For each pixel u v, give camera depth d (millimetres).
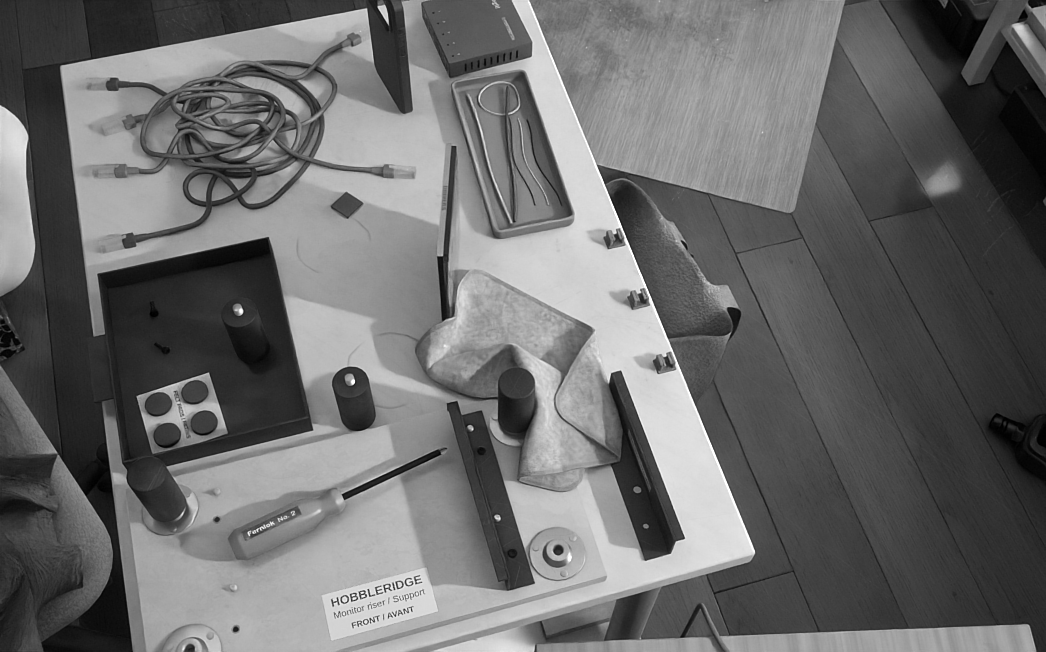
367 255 1160
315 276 1145
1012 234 2052
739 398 1873
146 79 1270
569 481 1021
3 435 1261
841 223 2054
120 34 2242
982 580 1728
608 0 2317
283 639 948
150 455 1014
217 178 1194
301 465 1026
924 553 1747
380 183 1206
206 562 979
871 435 1845
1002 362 1919
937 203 2082
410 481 1021
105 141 1225
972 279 2001
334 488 1016
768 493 1790
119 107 1249
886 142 2151
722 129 2154
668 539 998
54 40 2230
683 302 1673
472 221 1184
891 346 1929
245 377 1085
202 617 955
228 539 966
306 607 961
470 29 1285
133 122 1228
